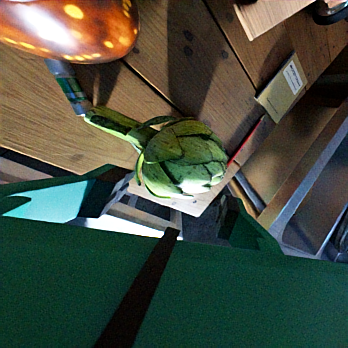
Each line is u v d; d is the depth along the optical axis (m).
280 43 0.236
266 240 0.059
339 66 0.532
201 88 0.181
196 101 0.181
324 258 0.568
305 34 0.265
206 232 1.315
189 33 0.158
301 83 0.285
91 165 0.139
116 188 0.059
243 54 0.202
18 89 0.104
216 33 0.174
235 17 0.182
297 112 0.465
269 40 0.222
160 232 0.335
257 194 0.334
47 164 0.640
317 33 0.285
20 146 0.112
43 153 0.119
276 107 0.261
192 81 0.172
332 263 0.053
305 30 0.262
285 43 0.243
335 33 0.321
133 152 0.156
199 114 0.188
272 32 0.221
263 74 0.233
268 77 0.240
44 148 0.119
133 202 0.656
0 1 0.055
